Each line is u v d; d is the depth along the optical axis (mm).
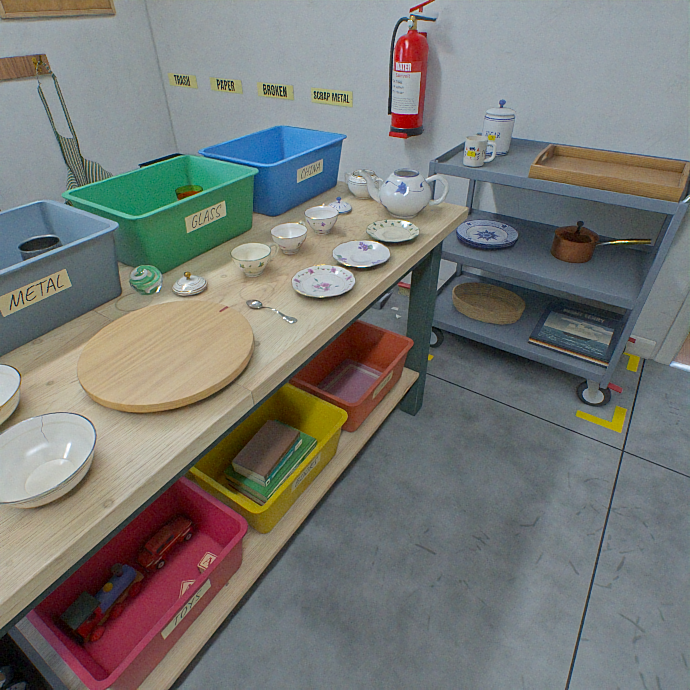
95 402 763
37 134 2505
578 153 1773
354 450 1443
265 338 898
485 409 1906
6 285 814
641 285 1690
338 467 1393
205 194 1093
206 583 1019
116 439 699
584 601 1306
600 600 1308
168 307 919
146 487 645
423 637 1239
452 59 1975
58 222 1067
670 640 1226
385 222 1295
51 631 899
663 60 1605
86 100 2653
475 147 1691
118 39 2689
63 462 657
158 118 3056
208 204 1131
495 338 2004
